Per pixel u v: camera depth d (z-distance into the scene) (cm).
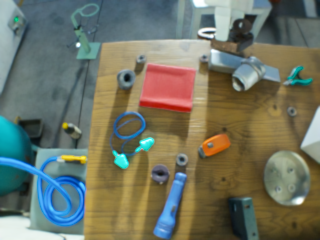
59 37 186.7
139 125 56.9
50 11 203.5
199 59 64.4
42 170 77.3
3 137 90.5
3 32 157.9
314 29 185.6
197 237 46.0
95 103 59.7
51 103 159.6
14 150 97.7
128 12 195.2
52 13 201.9
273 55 65.0
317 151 47.7
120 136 54.7
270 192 48.0
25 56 180.3
